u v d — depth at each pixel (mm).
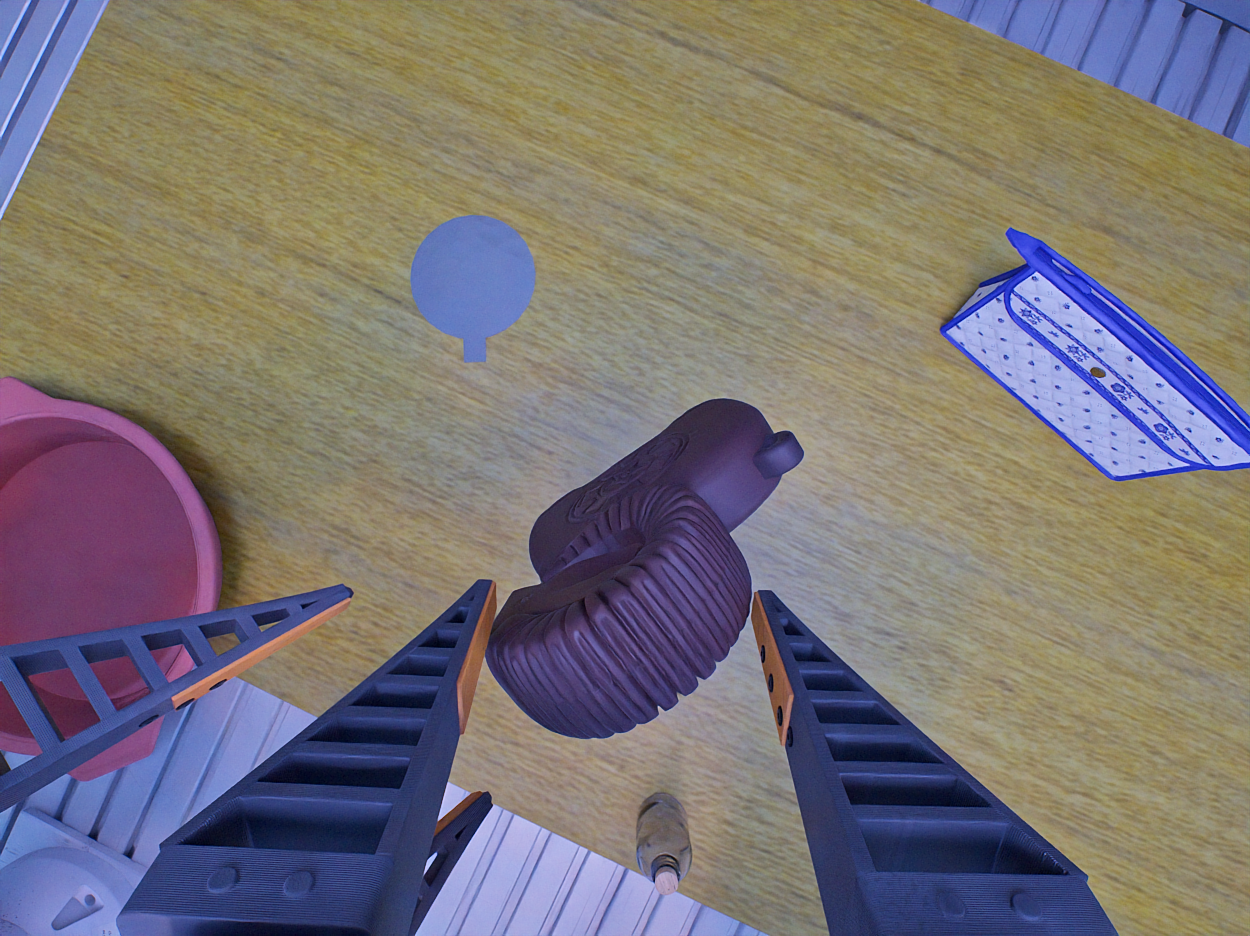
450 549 581
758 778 567
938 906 110
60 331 598
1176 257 573
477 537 581
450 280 588
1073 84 580
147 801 586
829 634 570
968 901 111
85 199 602
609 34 593
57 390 596
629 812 569
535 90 593
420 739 141
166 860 113
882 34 587
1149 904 554
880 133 584
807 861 563
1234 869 553
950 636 567
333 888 110
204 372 593
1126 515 566
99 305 598
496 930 583
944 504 571
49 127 605
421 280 589
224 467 589
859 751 150
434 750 141
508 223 590
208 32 604
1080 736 561
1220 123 578
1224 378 568
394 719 147
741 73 589
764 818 566
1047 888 114
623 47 593
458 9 598
